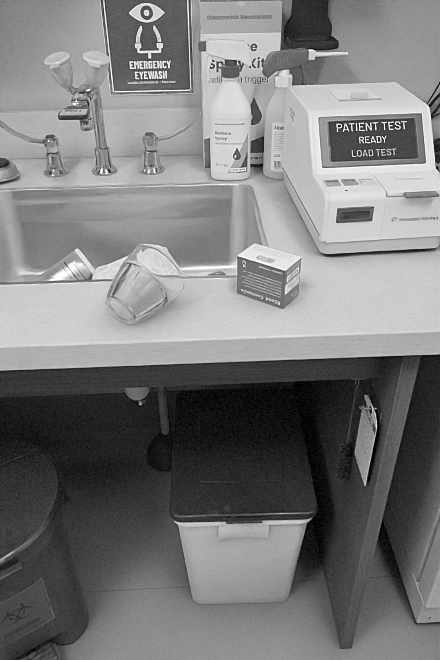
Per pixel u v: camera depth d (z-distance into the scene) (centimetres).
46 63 96.8
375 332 75.5
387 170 92.6
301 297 82.5
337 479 124.9
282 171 118.3
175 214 120.8
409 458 130.9
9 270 122.6
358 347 76.6
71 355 75.0
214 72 114.2
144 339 74.7
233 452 126.0
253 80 115.5
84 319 78.5
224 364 90.3
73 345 74.2
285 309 80.0
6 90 124.3
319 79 126.1
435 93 129.0
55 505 110.9
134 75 123.7
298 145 99.7
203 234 123.7
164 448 167.8
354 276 87.2
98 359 75.6
